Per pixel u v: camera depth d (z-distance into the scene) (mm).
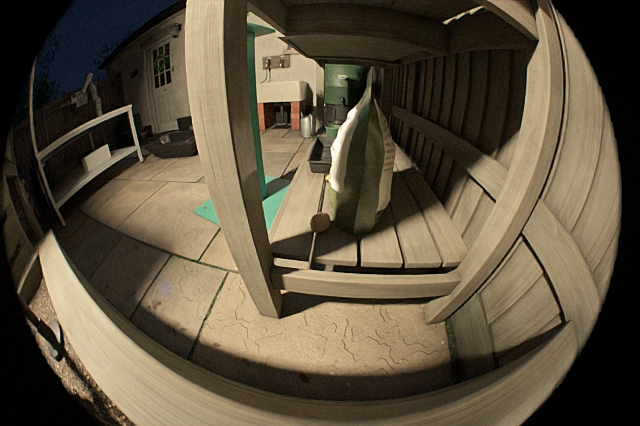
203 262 648
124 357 70
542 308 117
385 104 1293
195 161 1543
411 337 411
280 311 495
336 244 428
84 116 1651
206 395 73
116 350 71
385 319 475
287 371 355
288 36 434
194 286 553
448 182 611
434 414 53
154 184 1198
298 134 2140
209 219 851
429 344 379
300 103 2186
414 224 477
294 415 73
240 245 314
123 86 2444
